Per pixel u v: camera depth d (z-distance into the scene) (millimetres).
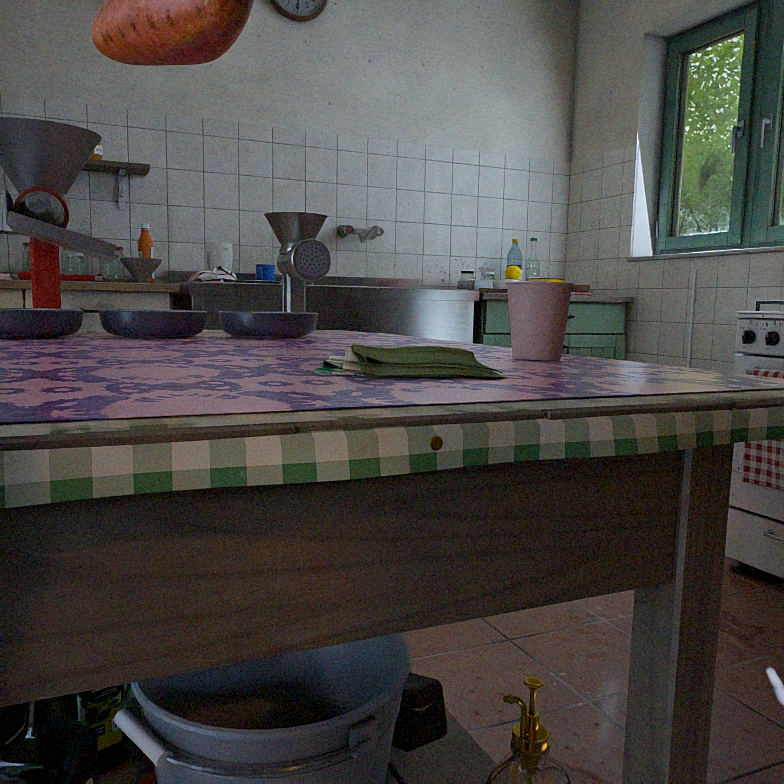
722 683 1591
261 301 2670
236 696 881
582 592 571
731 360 2956
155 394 465
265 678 896
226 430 362
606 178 3602
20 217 1153
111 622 425
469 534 520
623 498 576
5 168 1307
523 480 534
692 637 619
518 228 3775
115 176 2959
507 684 1570
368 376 590
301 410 418
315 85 3247
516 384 566
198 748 642
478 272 3711
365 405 433
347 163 3353
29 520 400
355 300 2820
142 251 2900
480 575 529
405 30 3386
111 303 2492
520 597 546
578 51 3763
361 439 385
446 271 3635
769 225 2930
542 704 1493
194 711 840
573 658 1691
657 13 3255
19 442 324
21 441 324
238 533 449
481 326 3131
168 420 375
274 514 458
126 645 430
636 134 3402
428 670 1623
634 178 3424
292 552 466
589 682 1584
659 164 3473
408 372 598
